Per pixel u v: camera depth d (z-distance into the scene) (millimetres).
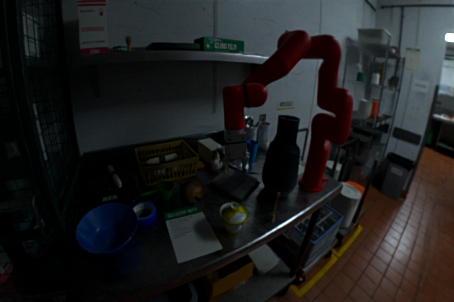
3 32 307
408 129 1627
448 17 916
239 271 925
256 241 535
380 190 1944
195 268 463
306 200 681
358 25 1622
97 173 857
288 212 631
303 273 1075
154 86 980
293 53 535
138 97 965
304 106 1534
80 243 449
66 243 519
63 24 718
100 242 523
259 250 1196
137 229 591
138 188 808
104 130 944
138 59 670
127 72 905
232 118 591
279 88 1341
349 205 1257
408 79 1546
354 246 1329
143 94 970
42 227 430
